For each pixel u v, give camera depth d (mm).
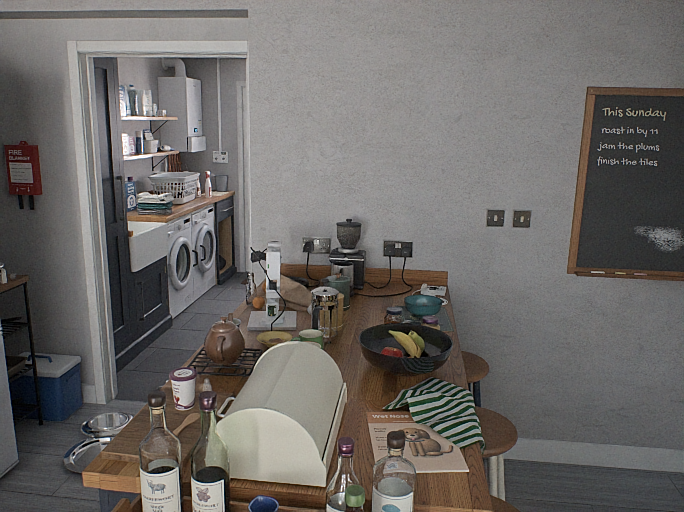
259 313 2312
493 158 2666
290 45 2662
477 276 2800
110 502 1321
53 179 3189
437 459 1355
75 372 3331
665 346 2765
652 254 2666
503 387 2911
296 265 2879
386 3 2571
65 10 2751
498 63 2571
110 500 1320
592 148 2594
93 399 3460
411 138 2691
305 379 1394
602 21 2481
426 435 1458
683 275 2660
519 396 2912
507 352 2868
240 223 6366
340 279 2397
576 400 2880
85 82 3079
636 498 2678
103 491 1316
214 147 6224
